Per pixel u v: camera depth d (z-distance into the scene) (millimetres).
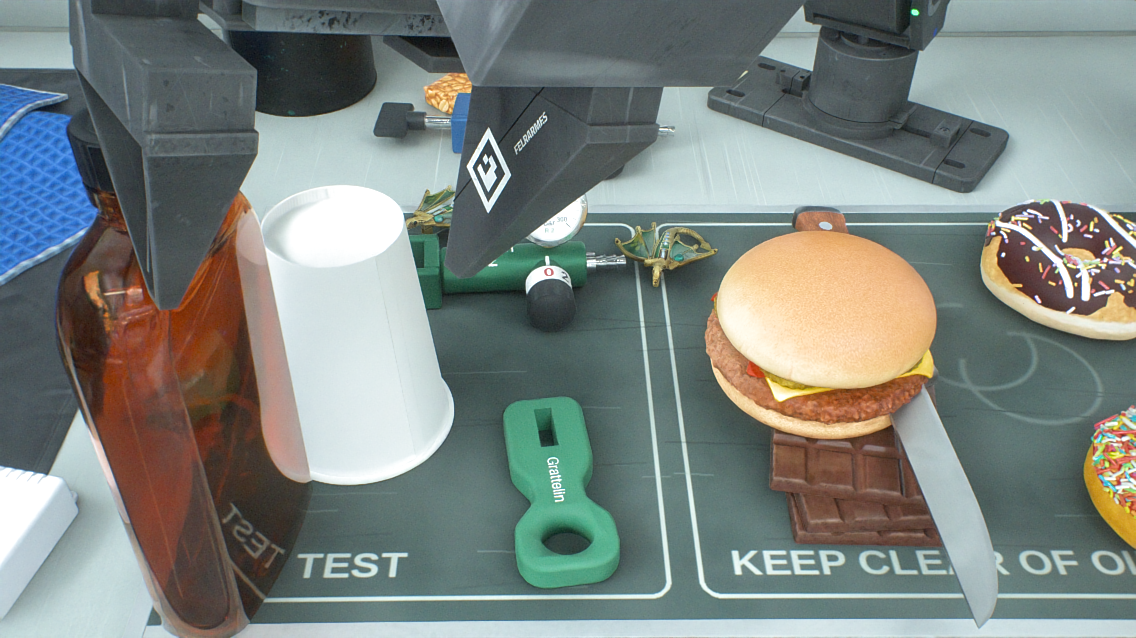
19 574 469
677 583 479
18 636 457
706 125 769
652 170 726
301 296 465
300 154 734
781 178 720
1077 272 593
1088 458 513
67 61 824
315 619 463
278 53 741
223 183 271
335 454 511
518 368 580
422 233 661
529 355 588
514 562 486
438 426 538
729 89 788
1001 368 585
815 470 502
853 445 514
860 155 736
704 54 227
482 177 364
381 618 464
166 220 279
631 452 536
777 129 762
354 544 492
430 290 605
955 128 732
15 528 469
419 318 502
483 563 485
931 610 471
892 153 725
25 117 738
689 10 211
